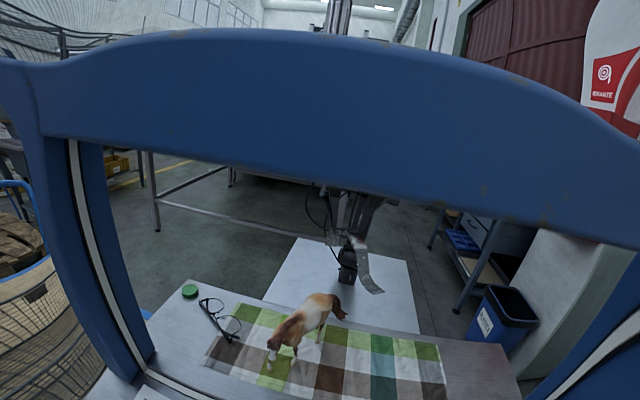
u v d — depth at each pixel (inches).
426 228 118.67
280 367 16.50
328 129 4.09
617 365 6.87
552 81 68.28
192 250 74.24
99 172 9.54
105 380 10.86
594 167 3.47
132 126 4.63
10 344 14.39
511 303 52.39
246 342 17.94
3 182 19.44
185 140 4.56
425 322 61.44
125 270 12.10
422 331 58.41
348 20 145.68
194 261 69.63
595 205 3.71
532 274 49.35
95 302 9.74
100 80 4.34
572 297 35.16
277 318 20.77
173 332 17.17
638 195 3.33
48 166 6.32
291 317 14.90
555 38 61.63
